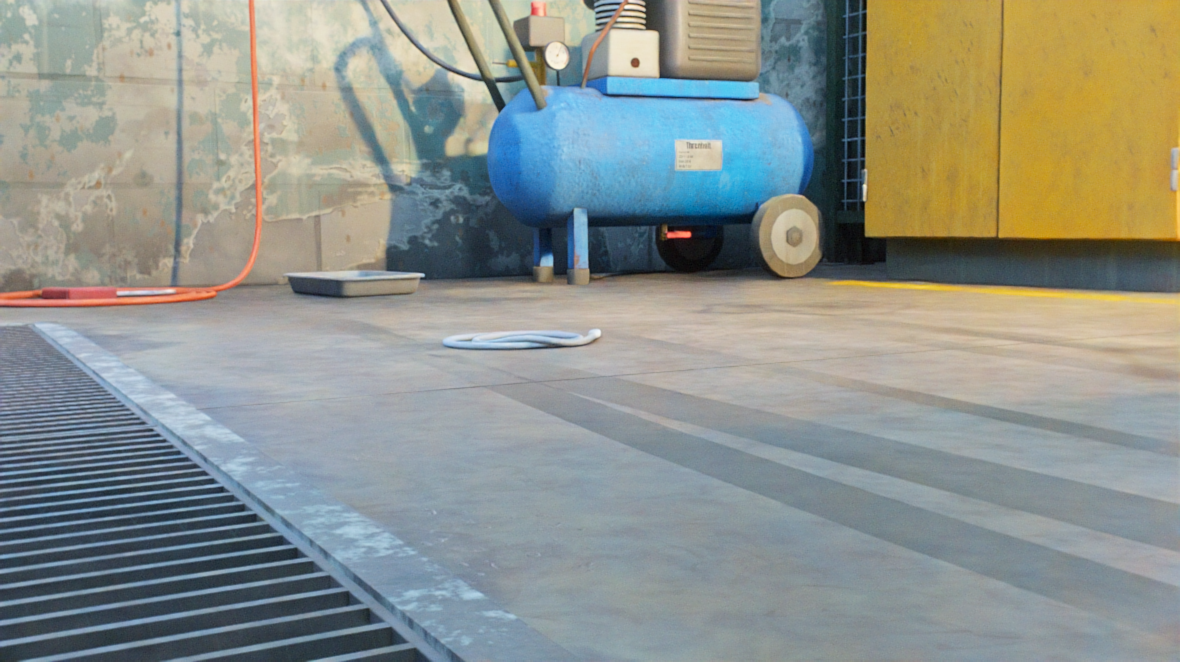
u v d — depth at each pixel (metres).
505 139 2.502
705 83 2.629
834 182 3.233
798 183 2.707
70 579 0.492
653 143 2.529
